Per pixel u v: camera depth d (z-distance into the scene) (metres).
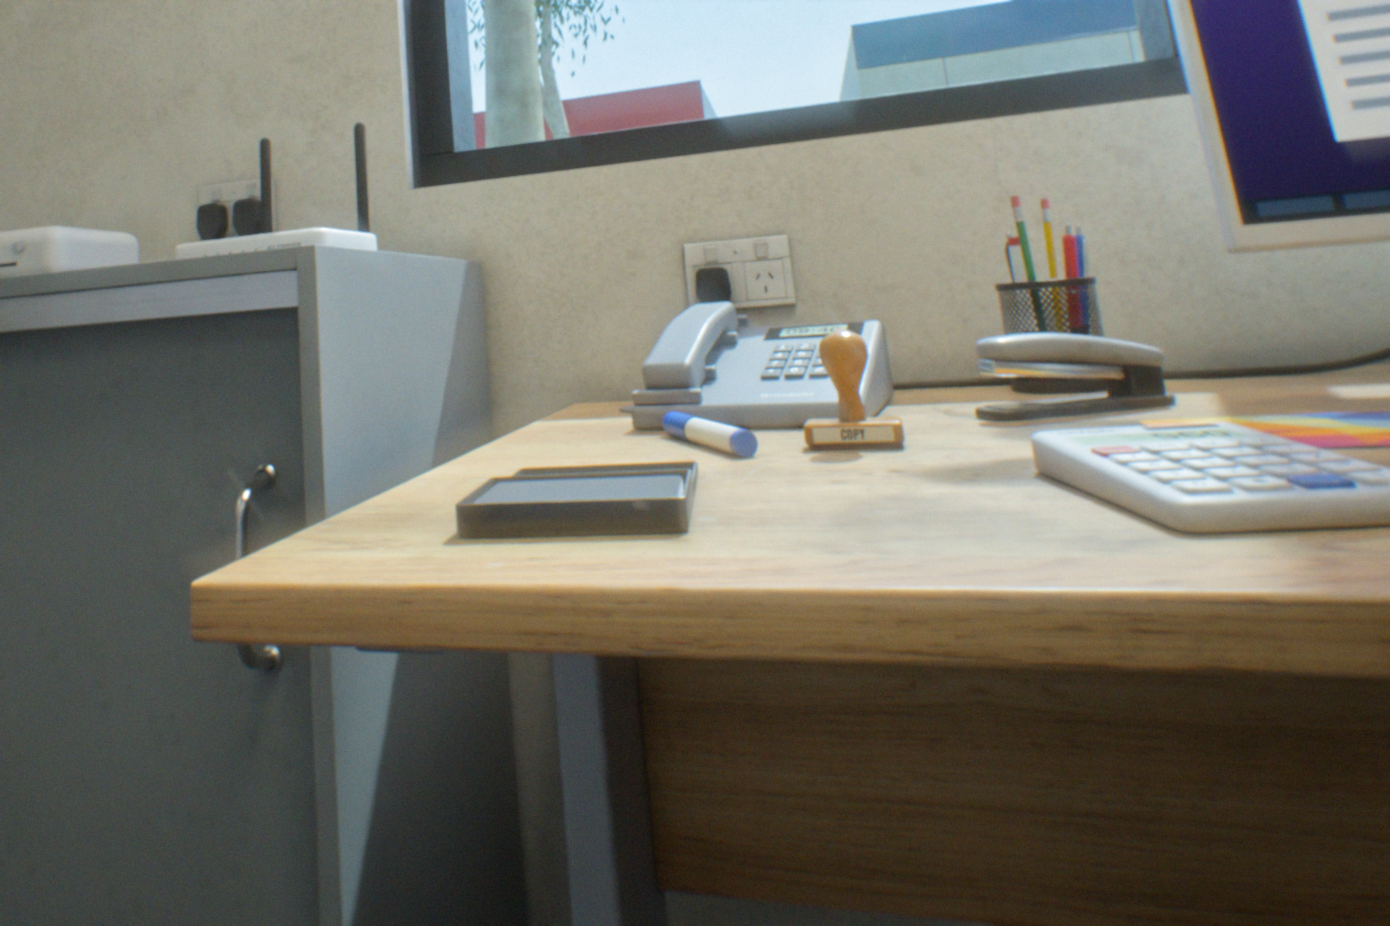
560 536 0.428
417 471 0.869
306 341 0.727
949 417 0.715
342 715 0.691
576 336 1.088
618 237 1.090
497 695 0.995
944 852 0.758
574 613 0.347
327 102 1.231
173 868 0.740
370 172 1.198
